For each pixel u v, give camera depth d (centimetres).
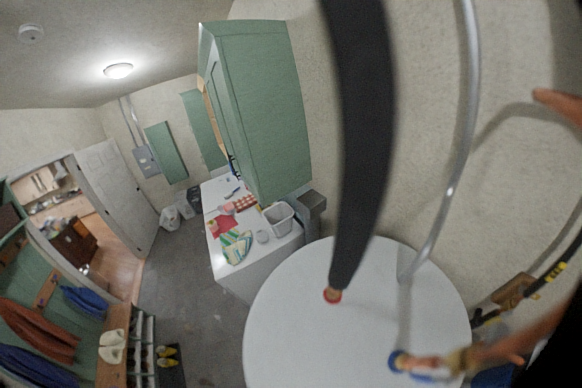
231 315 94.5
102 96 145.2
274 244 84.6
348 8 5.1
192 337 71.2
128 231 158.3
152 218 231.6
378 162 7.5
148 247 183.3
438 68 16.2
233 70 46.6
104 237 211.0
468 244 12.7
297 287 26.5
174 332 73.5
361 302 18.0
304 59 51.1
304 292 24.8
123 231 150.0
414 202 28.4
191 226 234.0
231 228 105.8
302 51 50.1
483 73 8.4
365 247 10.8
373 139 7.1
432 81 18.4
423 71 19.4
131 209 184.9
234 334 76.1
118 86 144.8
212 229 102.2
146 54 107.3
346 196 10.2
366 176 8.2
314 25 39.7
